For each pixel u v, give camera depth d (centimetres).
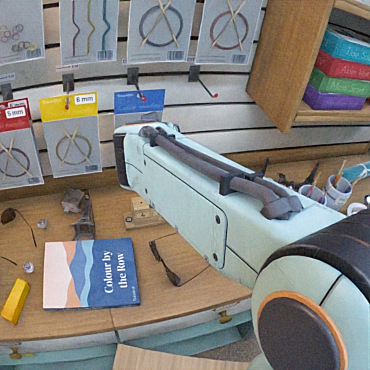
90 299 57.9
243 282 13.2
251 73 69.3
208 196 14.6
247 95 75.3
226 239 13.8
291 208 11.7
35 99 57.1
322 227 10.8
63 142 59.4
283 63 56.9
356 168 96.7
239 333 131.1
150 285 64.3
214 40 51.6
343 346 6.6
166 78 64.8
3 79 50.5
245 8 48.5
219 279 67.7
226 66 67.0
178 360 56.8
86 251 65.8
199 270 68.7
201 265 69.7
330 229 9.5
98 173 78.4
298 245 8.9
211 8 46.9
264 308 9.3
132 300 59.5
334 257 7.6
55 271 60.8
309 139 96.3
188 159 16.4
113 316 57.8
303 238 9.6
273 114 64.1
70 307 55.8
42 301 56.8
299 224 11.1
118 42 54.8
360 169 97.0
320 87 58.6
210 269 69.3
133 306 60.1
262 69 64.6
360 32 69.2
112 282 61.6
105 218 75.2
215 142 84.2
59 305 55.5
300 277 8.2
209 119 77.5
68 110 54.4
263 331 9.5
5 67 48.9
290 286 8.5
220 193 13.9
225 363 57.3
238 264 13.3
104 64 57.4
